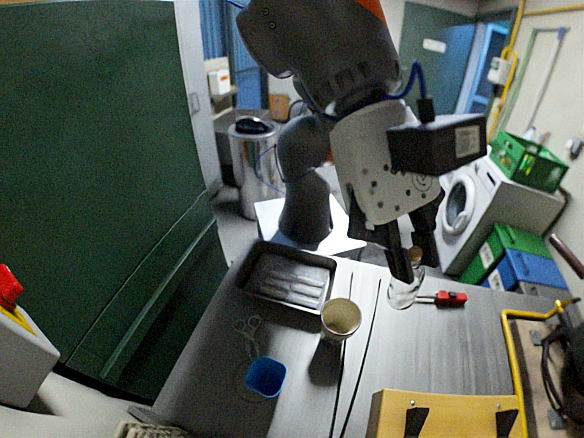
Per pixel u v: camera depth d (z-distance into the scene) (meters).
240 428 0.333
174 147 0.409
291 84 3.376
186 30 1.185
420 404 0.303
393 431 0.275
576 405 0.201
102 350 0.296
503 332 0.436
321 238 0.888
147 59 0.284
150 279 0.410
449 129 0.117
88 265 0.269
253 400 0.376
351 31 0.153
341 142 0.198
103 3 0.177
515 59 1.238
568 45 0.706
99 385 0.320
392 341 0.463
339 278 0.600
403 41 2.352
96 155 0.254
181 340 0.544
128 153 0.309
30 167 0.168
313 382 0.405
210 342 0.464
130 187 0.328
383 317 0.510
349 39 0.156
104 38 0.203
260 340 0.474
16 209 0.159
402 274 0.217
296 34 0.173
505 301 0.504
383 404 0.313
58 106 0.181
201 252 0.585
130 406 0.282
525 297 0.502
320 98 0.202
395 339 0.466
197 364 0.424
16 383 0.087
